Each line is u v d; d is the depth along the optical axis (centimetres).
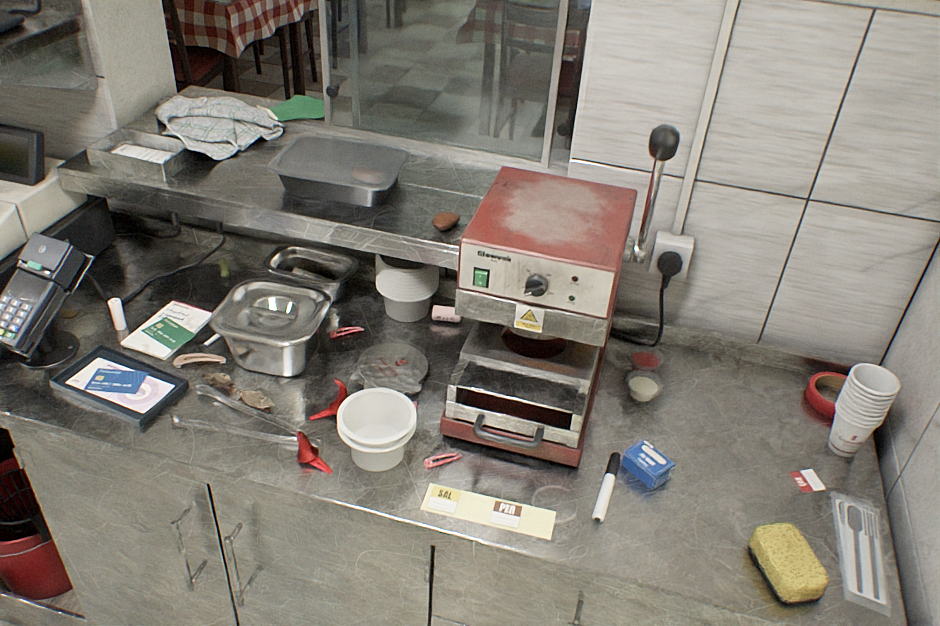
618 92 126.5
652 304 147.2
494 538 109.8
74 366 131.3
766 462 124.3
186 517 129.7
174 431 122.3
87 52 148.3
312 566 127.8
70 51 144.1
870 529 114.1
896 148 119.9
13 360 133.1
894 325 136.4
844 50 114.2
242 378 132.8
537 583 114.4
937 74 112.7
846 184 125.0
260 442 121.5
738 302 142.1
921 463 114.7
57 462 130.8
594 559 107.9
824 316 139.0
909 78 113.9
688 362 143.0
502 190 120.3
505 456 122.1
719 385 138.5
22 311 126.0
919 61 112.3
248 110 160.6
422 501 114.2
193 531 131.5
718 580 106.4
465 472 119.1
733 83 121.0
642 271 143.8
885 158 121.1
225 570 136.2
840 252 131.6
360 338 143.1
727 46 118.2
